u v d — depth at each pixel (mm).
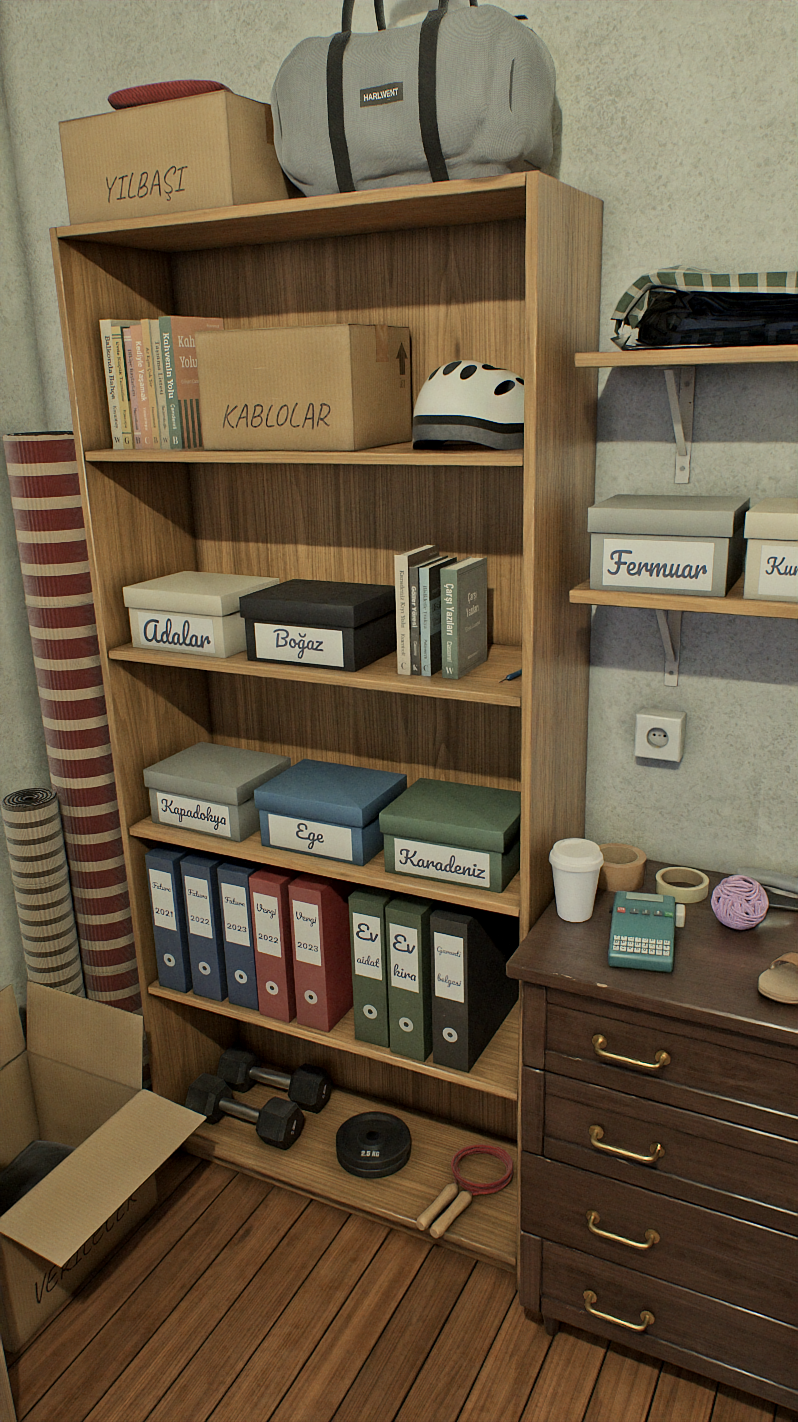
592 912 1821
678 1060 1615
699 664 1864
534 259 1475
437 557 1866
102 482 1997
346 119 1576
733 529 1566
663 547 1613
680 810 1961
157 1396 1867
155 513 2144
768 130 1581
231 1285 2091
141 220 1742
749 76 1572
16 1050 2335
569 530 1748
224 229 1785
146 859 2201
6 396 2266
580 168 1715
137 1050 2210
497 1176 2246
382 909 1967
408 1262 2133
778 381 1674
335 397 1722
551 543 1673
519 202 1592
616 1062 1667
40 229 2232
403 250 1875
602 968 1651
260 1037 2627
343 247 1925
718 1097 1595
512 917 2109
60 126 1802
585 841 1799
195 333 1797
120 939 2530
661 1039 1618
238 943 2163
